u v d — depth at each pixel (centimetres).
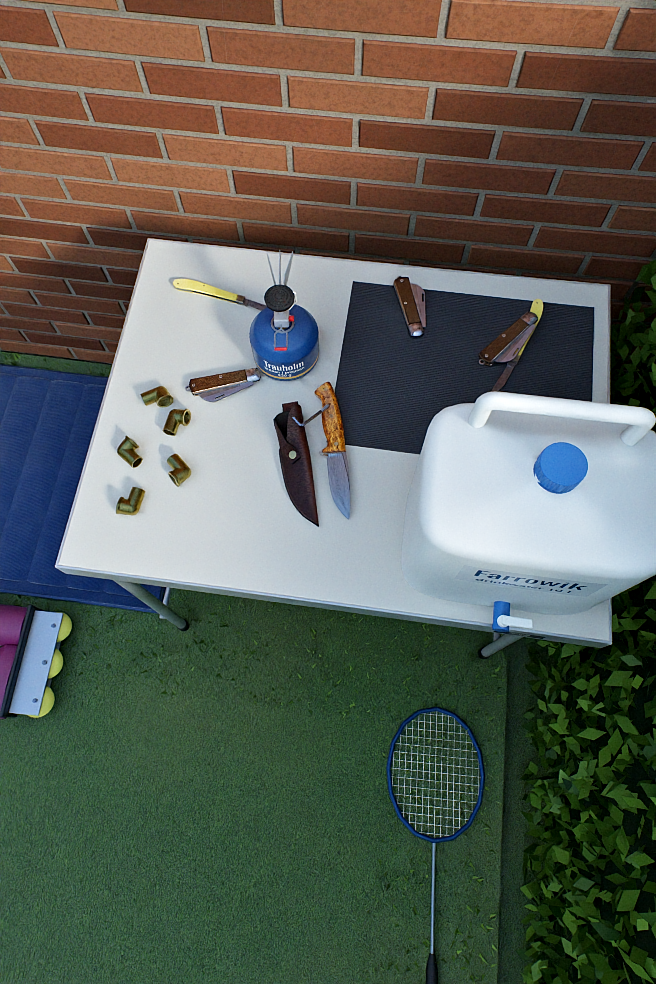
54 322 176.1
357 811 151.2
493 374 109.2
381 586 97.8
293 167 117.2
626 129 101.5
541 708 149.8
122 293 158.9
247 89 104.0
